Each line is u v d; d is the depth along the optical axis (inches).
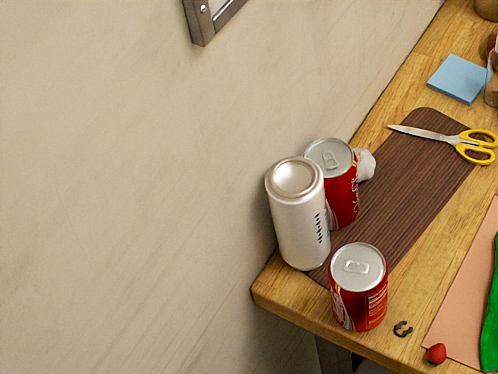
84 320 24.79
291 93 33.56
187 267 30.60
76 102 20.53
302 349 49.91
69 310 23.74
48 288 22.26
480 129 41.95
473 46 46.49
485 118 42.85
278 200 32.37
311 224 33.83
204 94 26.90
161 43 23.29
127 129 23.36
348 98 40.20
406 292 36.44
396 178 40.52
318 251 35.89
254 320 39.79
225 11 24.99
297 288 36.91
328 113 38.43
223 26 25.26
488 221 38.49
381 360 35.29
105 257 24.75
